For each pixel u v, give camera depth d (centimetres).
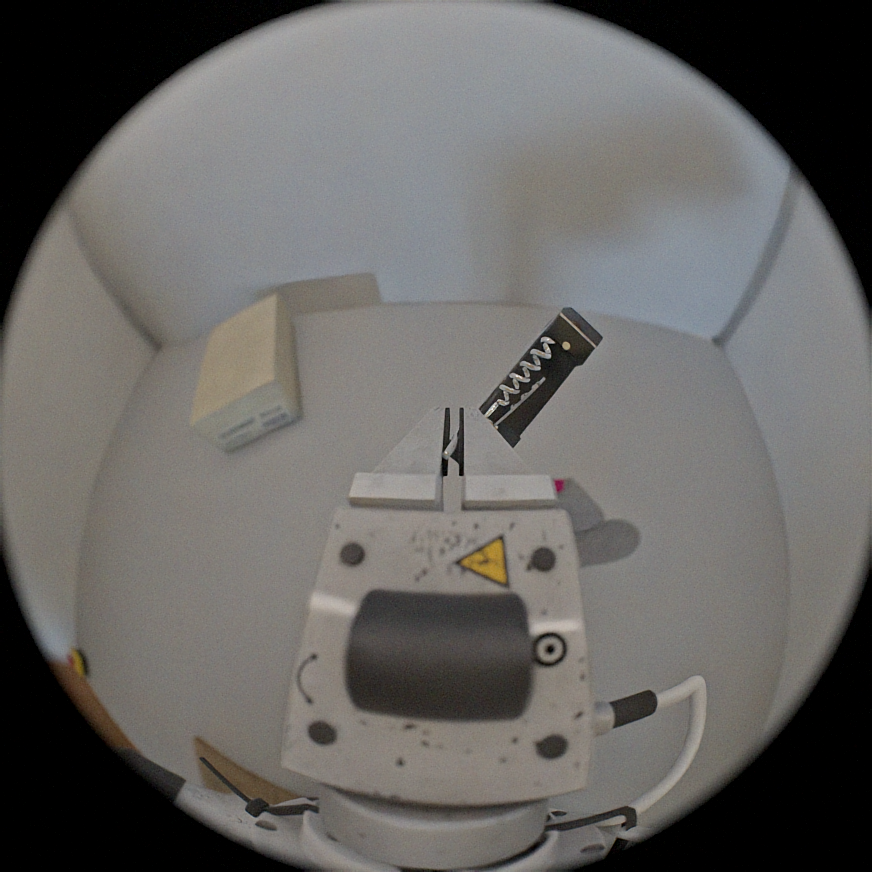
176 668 24.3
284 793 13.6
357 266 51.5
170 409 53.5
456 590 5.9
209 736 18.0
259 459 43.5
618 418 41.5
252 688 25.0
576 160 27.1
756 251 24.0
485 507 8.3
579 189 31.8
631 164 24.1
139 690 18.5
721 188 18.3
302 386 50.4
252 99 14.9
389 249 47.9
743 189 14.9
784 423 28.7
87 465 42.7
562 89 15.8
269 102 16.9
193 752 14.2
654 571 29.6
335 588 6.0
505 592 5.7
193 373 58.8
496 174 32.7
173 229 34.7
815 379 18.3
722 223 24.4
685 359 47.0
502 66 14.2
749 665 15.9
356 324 57.7
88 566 31.7
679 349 48.5
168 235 35.5
